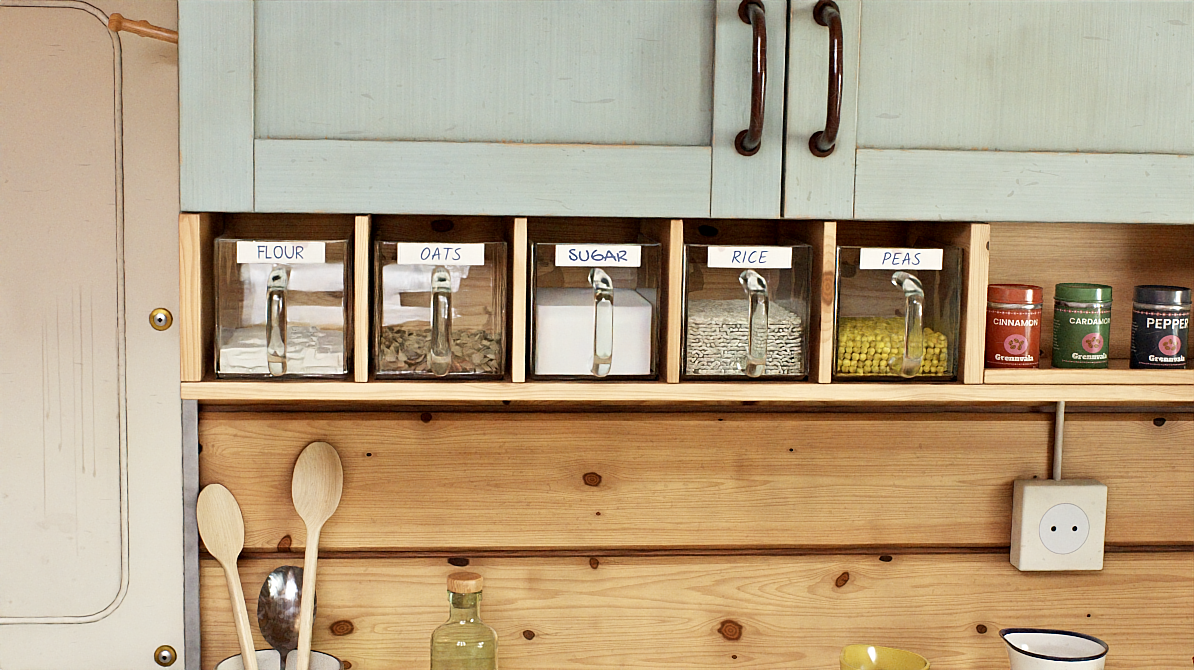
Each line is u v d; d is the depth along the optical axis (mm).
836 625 1802
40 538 1692
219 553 1695
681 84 1422
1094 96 1458
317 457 1720
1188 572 1833
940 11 1436
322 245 1415
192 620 1714
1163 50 1459
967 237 1466
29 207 1651
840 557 1799
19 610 1699
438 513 1745
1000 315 1515
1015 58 1447
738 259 1451
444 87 1403
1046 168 1453
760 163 1429
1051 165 1454
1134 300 1542
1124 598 1830
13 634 1701
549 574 1765
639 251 1442
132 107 1649
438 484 1741
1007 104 1451
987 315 1527
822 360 1459
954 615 1813
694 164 1424
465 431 1737
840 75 1380
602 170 1417
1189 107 1467
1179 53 1460
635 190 1421
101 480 1691
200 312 1404
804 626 1799
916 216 1448
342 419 1724
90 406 1681
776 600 1792
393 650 1758
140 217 1663
